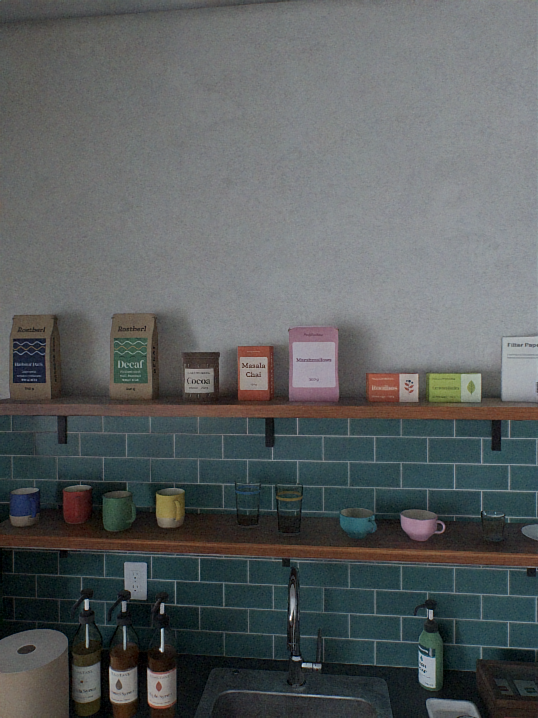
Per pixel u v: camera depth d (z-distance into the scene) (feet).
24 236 5.550
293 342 4.743
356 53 5.139
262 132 5.254
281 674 5.058
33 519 5.019
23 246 5.554
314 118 5.196
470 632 5.103
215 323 5.346
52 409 4.707
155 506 5.423
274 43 5.223
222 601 5.367
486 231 5.040
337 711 4.722
